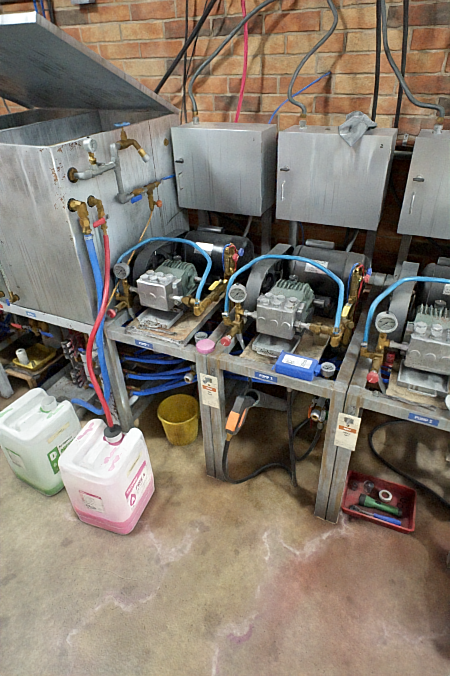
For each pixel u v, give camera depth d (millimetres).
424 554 1634
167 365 2393
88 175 1436
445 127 1746
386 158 1582
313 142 1662
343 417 1370
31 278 1747
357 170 1647
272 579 1579
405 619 1455
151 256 1790
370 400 1334
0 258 1766
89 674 1360
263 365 1491
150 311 1814
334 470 1578
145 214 1879
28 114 2230
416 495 1788
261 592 1543
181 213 2153
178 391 2451
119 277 1711
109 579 1600
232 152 1823
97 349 1745
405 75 1712
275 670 1351
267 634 1434
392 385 1381
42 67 1640
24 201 1525
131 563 1647
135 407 2114
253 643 1414
